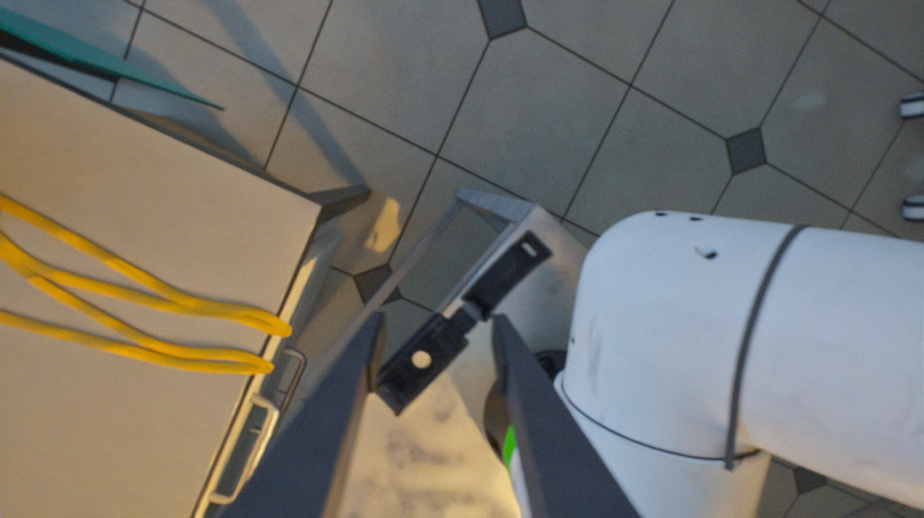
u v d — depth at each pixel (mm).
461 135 1195
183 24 1089
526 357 141
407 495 513
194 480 406
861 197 1326
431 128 1185
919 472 175
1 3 1049
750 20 1202
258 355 390
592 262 292
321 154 1174
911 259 191
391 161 1192
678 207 1284
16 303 364
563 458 103
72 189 352
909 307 178
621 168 1248
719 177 1277
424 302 1273
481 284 184
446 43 1148
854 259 199
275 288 380
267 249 373
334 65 1135
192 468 404
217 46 1106
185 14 1086
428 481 512
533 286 478
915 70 1266
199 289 374
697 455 246
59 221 355
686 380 235
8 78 333
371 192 1203
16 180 347
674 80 1215
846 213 1331
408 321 1280
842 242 211
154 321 376
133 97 1111
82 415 386
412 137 1185
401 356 171
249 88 1129
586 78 1194
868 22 1229
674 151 1252
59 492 398
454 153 1202
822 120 1271
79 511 403
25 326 367
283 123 1153
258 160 1164
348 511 510
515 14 1149
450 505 520
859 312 186
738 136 1261
